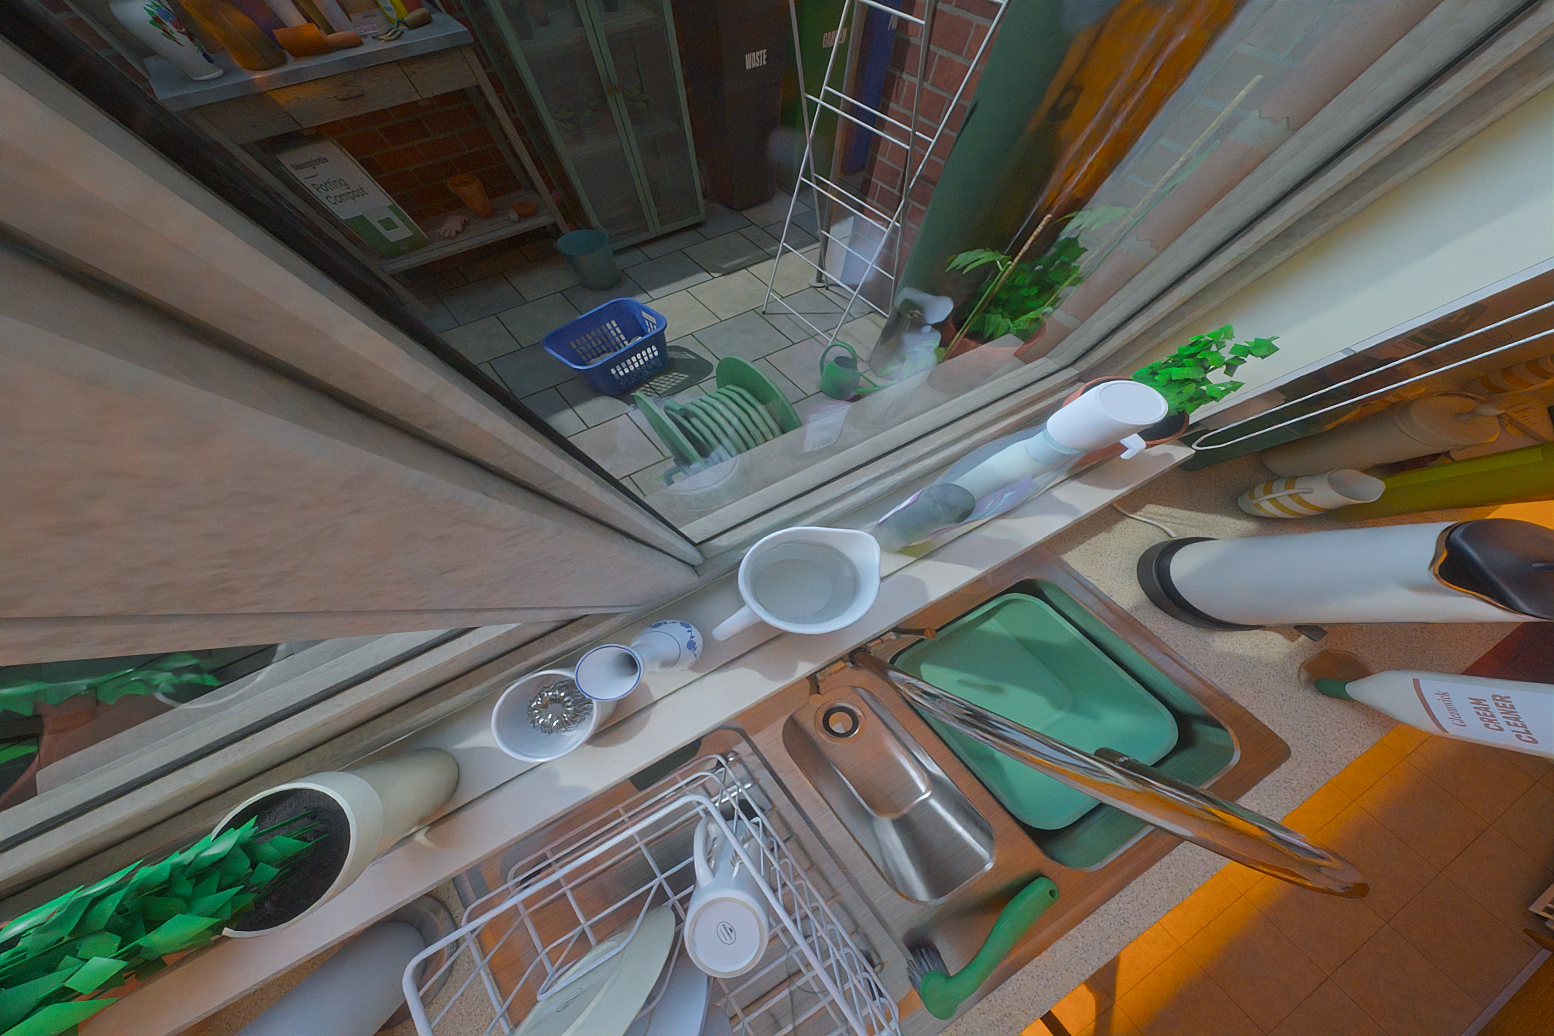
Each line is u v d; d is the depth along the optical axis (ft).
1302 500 1.477
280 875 0.680
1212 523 1.658
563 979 0.966
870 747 1.714
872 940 1.182
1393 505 1.481
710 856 1.084
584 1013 0.802
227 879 0.568
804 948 0.877
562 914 1.222
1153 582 1.504
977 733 0.579
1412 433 1.362
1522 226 0.608
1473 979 3.162
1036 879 1.204
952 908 1.191
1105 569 1.592
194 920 0.494
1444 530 0.934
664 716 0.988
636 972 0.868
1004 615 1.960
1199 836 0.419
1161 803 0.438
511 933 1.192
